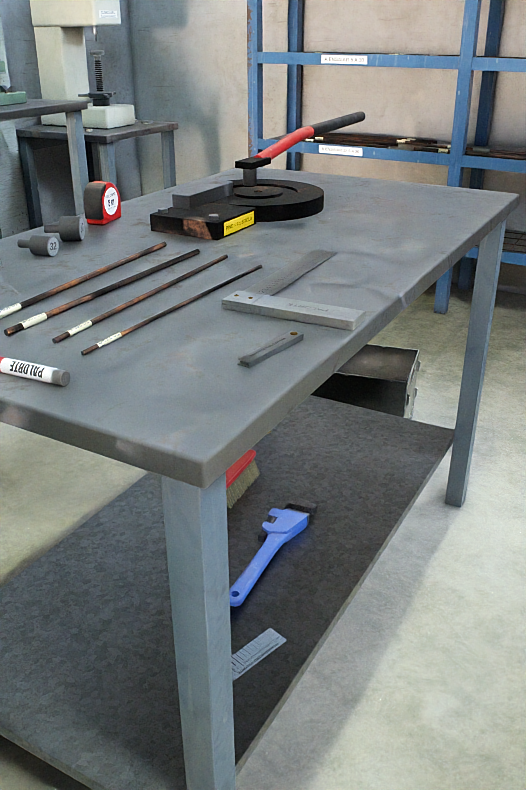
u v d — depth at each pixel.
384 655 1.455
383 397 2.082
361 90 3.401
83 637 1.230
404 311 3.204
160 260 1.118
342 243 1.204
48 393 0.716
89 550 1.437
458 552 1.741
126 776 0.998
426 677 1.404
